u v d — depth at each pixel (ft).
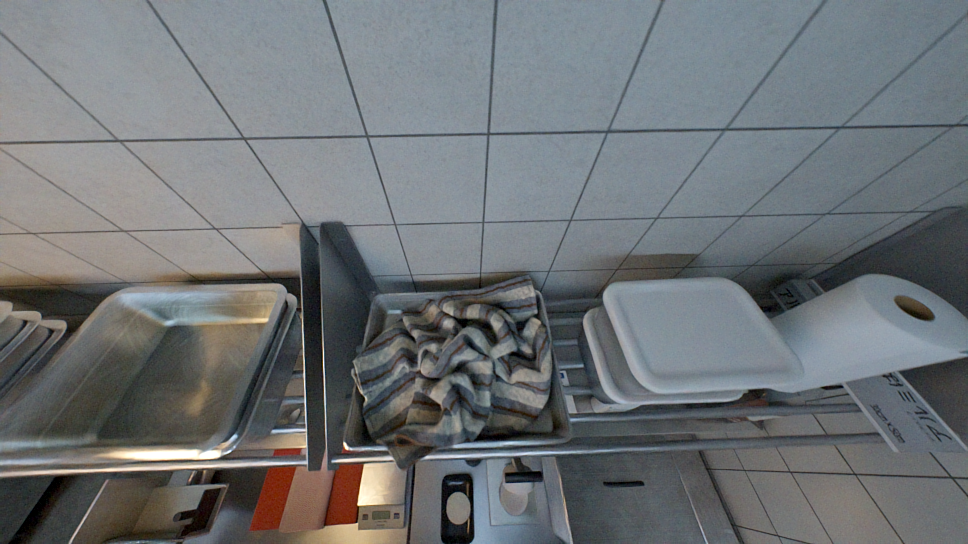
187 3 0.746
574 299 2.054
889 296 1.196
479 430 1.302
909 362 1.164
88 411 1.423
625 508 2.943
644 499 2.987
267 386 1.462
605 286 2.073
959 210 1.497
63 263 1.640
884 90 0.989
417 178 1.230
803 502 2.292
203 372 1.614
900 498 1.774
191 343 1.721
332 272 1.524
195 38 0.807
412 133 1.061
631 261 1.815
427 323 1.753
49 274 1.725
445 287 2.009
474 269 1.832
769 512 2.556
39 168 1.131
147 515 3.162
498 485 3.669
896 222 1.581
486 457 1.467
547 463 3.546
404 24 0.797
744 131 1.099
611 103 0.995
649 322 1.270
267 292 1.602
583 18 0.799
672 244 1.681
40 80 0.880
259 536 3.429
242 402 1.296
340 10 0.768
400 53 0.853
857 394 1.607
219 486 3.319
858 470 1.963
